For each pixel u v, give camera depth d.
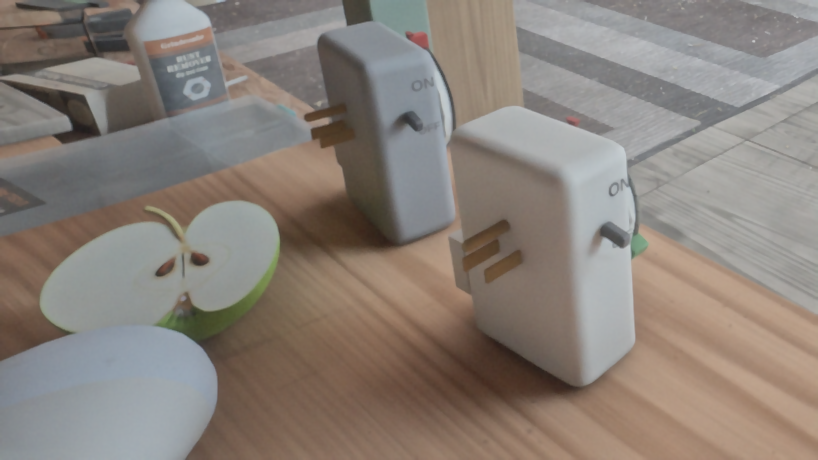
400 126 0.392
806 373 0.341
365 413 0.312
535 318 0.322
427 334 0.355
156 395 0.266
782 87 1.706
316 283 0.384
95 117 1.004
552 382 0.331
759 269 1.128
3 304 0.375
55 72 1.050
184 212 0.437
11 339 0.355
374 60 0.380
